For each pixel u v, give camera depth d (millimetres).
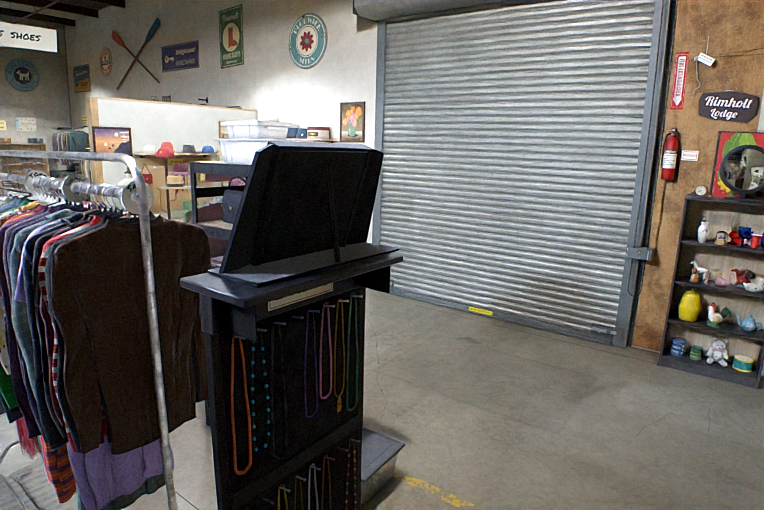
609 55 4403
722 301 4199
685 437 3202
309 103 6788
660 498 2608
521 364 4329
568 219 4888
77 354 1275
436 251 5892
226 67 7710
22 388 1562
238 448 997
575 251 4910
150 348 1447
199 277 933
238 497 1011
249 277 914
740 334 3916
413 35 5574
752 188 3801
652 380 4049
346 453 1319
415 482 2734
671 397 3757
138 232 1359
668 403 3662
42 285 1262
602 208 4675
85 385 1306
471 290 5683
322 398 1188
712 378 4092
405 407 3553
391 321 5341
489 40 5055
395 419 3389
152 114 6132
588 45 4499
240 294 834
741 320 4131
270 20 6977
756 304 4044
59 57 11047
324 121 6679
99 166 5699
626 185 4510
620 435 3230
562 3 4564
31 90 10687
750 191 3802
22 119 10648
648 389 3888
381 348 4607
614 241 4666
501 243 5367
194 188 2862
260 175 905
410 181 5941
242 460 1011
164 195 6425
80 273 1248
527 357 4482
